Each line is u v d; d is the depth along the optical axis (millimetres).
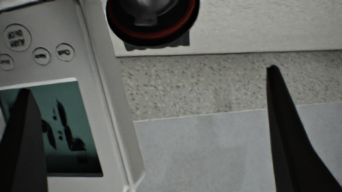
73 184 287
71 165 293
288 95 166
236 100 762
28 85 287
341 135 887
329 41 710
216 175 765
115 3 216
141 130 712
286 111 163
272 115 169
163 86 707
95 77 260
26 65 281
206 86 739
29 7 269
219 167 768
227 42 620
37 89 291
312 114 859
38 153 181
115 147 265
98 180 277
